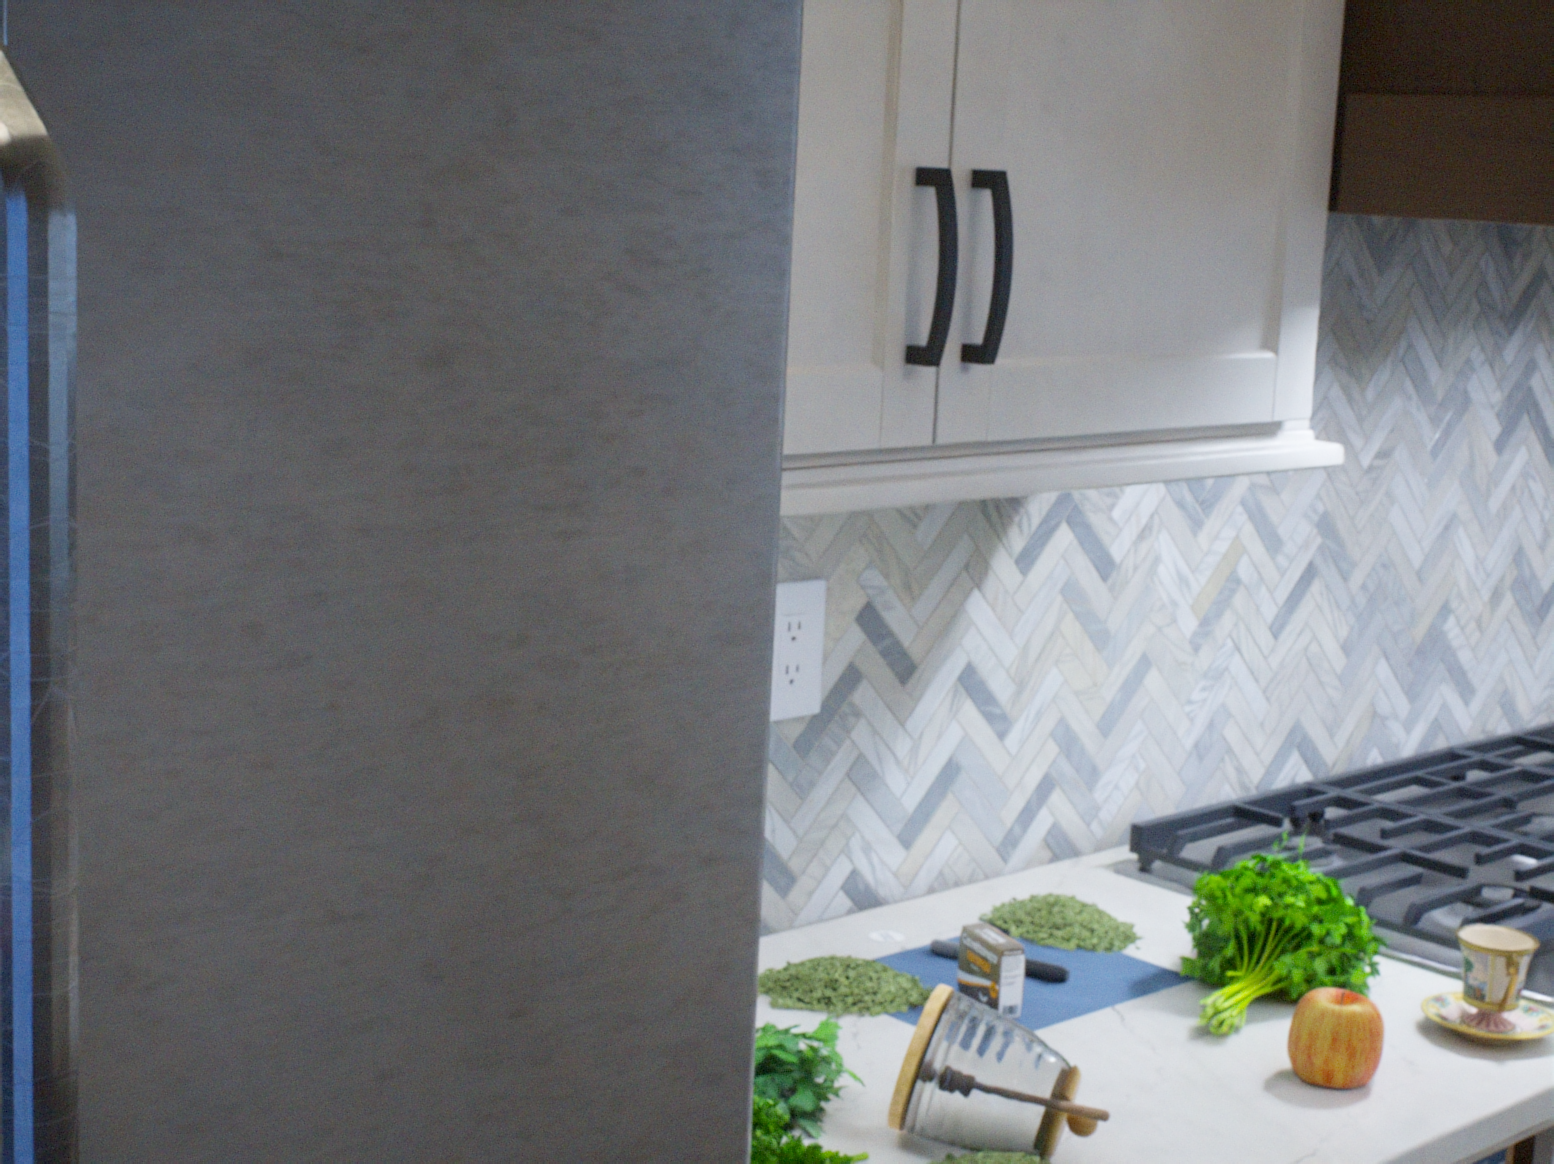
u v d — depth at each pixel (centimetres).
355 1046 102.5
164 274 90.9
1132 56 193.1
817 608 222.0
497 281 101.4
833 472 178.8
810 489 174.8
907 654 232.1
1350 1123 187.1
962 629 236.9
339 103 94.9
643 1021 113.7
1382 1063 200.1
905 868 236.7
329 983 101.1
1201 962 217.4
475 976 106.4
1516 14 201.8
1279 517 270.4
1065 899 230.8
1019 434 189.6
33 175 79.7
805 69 169.4
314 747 98.8
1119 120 193.3
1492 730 309.7
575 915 109.8
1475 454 296.5
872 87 174.1
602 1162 113.3
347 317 96.6
